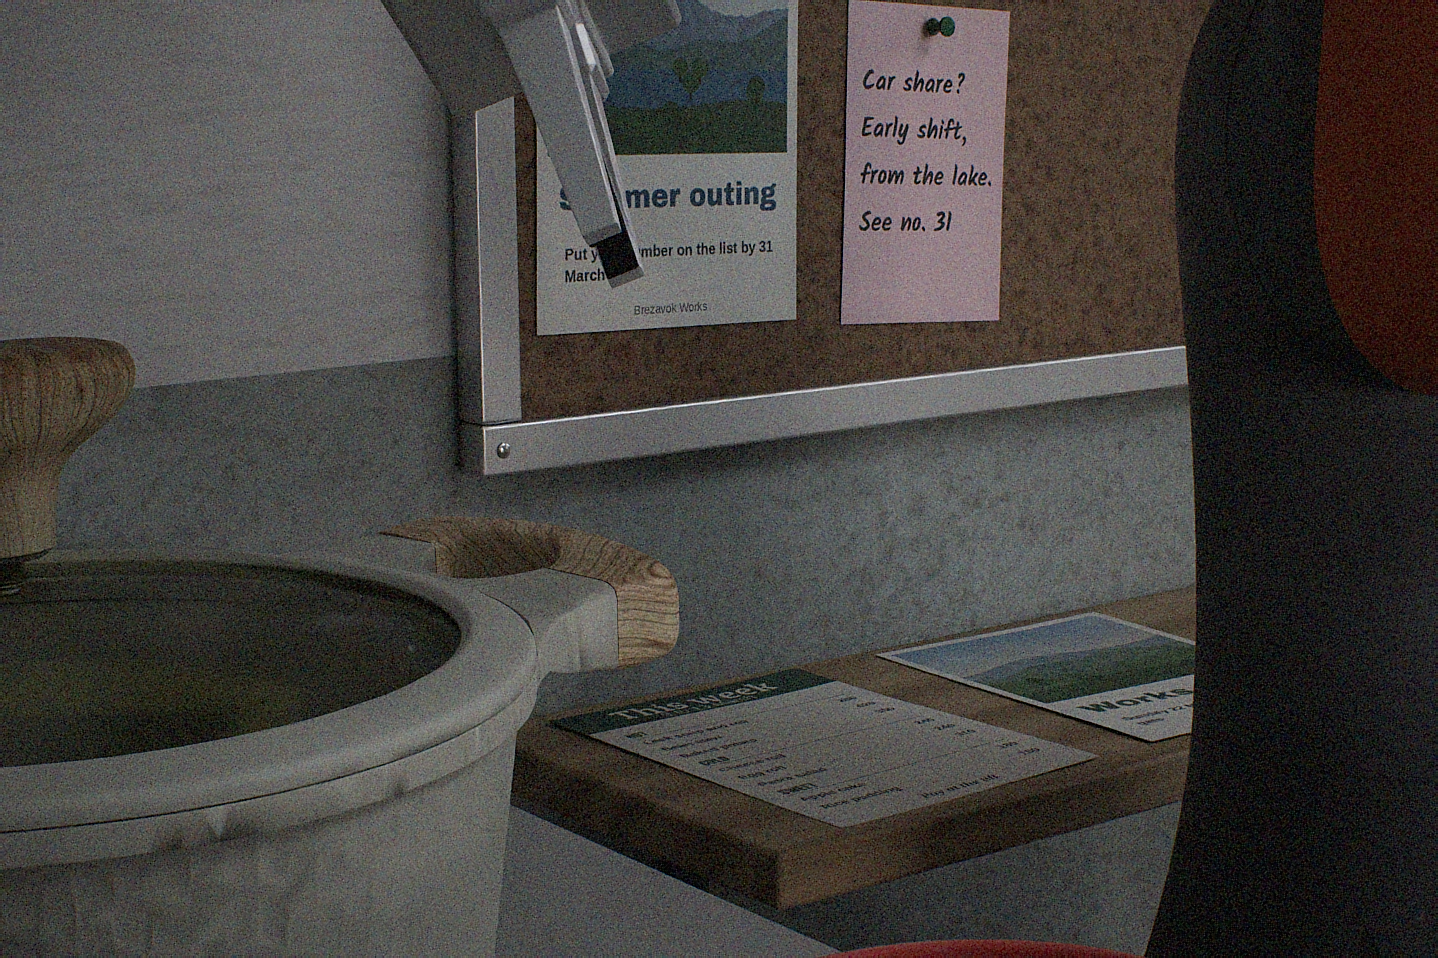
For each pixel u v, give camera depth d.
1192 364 0.954
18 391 0.571
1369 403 0.917
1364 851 0.862
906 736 1.134
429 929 0.554
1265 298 0.897
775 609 1.267
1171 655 1.272
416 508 1.142
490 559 0.713
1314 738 0.872
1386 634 0.868
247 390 1.088
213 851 0.500
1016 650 1.290
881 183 1.255
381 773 0.522
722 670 1.252
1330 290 0.853
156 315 1.059
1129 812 1.087
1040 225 1.322
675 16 0.559
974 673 1.246
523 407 1.151
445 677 0.561
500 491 1.167
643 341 1.185
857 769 1.086
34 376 0.574
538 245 1.144
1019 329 1.321
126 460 1.058
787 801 1.044
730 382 1.216
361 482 1.125
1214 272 0.921
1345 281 0.844
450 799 0.552
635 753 1.121
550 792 1.113
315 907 0.520
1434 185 0.797
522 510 1.175
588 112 0.498
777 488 1.260
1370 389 0.916
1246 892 0.893
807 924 1.301
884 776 1.075
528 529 0.708
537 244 1.144
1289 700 0.881
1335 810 0.867
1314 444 0.912
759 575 1.259
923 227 1.274
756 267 1.217
